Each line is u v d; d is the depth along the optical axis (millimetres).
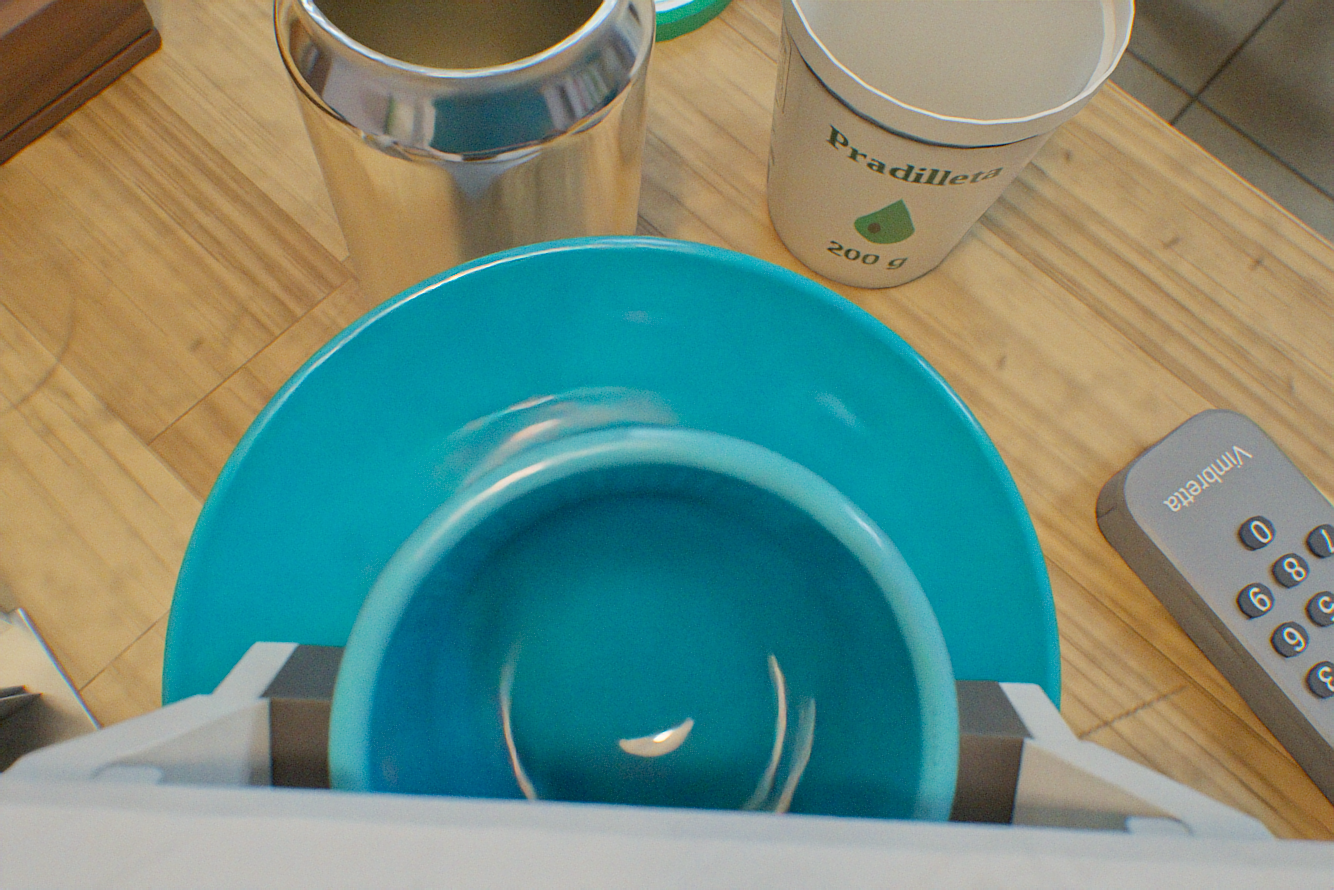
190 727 113
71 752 106
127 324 285
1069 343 305
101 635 257
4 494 267
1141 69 1304
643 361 158
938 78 302
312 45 182
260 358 284
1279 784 268
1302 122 1296
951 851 86
